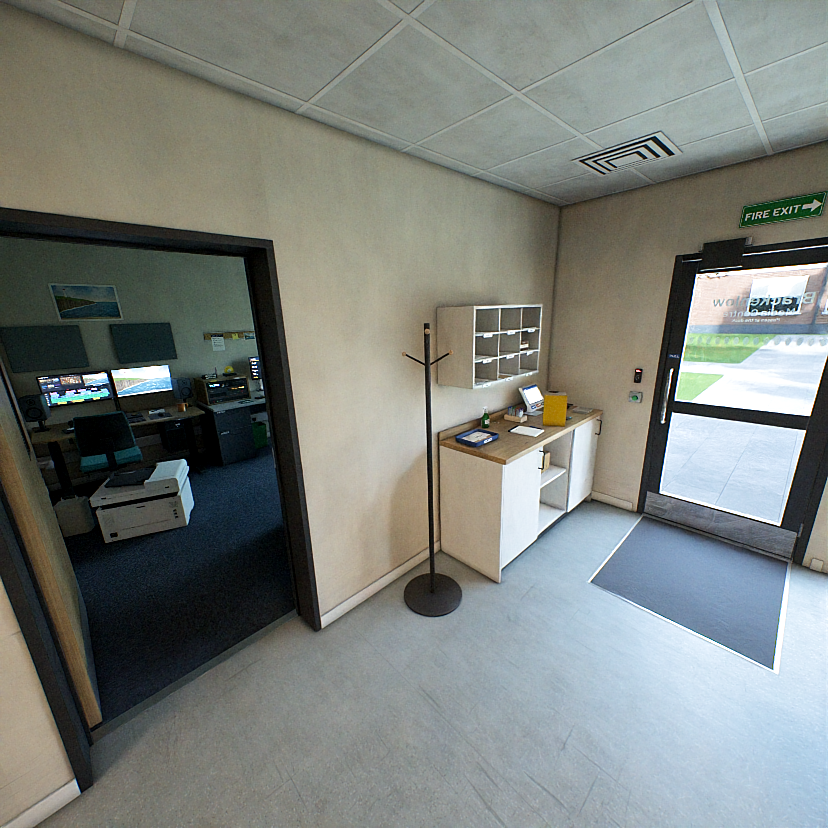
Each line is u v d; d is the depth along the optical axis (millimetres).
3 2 1055
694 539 2914
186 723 1731
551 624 2178
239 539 3111
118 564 2862
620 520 3199
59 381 3882
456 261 2452
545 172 2399
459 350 2335
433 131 1799
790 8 1170
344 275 1899
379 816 1392
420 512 2654
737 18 1192
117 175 1257
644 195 2794
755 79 1520
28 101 1108
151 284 4415
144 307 4407
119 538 3168
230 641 2143
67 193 1187
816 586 2429
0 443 1370
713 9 1147
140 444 4576
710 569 2588
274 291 1663
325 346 1895
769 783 1467
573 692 1800
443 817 1384
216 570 2743
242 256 1721
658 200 2742
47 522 1801
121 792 1501
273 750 1609
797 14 1196
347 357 1997
